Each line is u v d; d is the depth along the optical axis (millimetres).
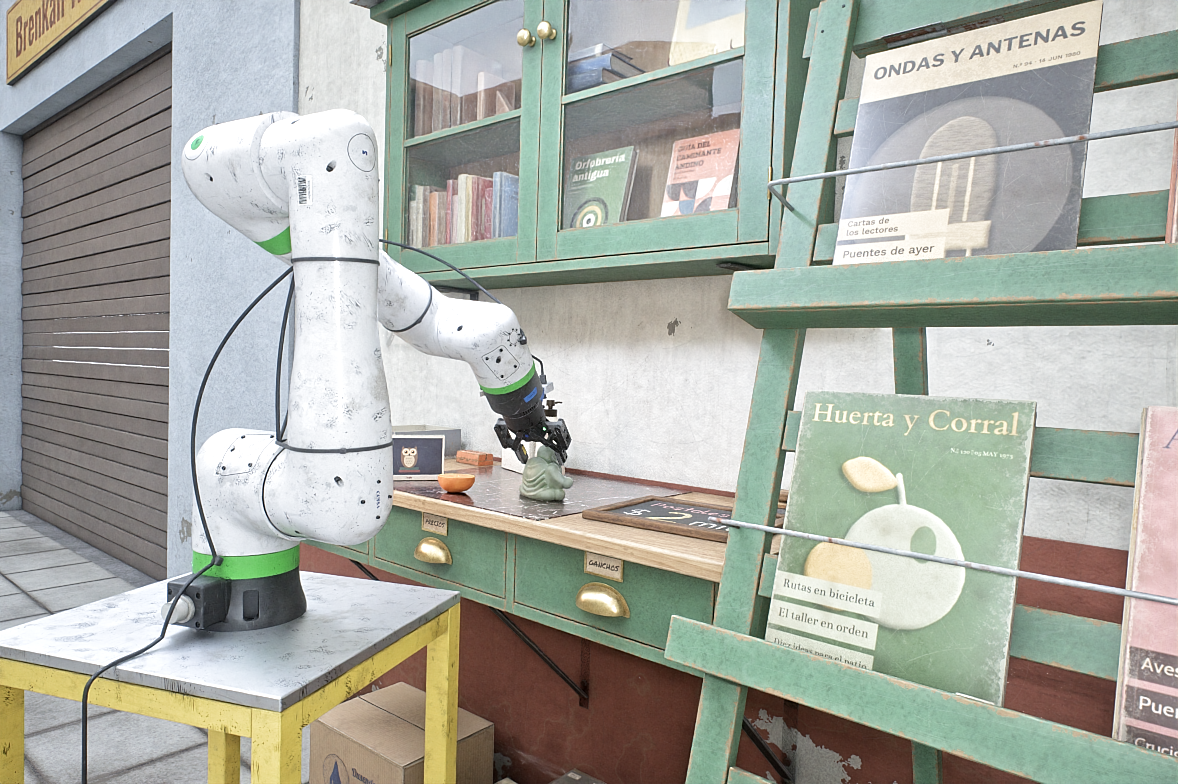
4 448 5318
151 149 3810
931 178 724
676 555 1067
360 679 942
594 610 1162
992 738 545
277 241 1051
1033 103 683
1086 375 1158
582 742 1821
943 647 614
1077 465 611
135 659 888
